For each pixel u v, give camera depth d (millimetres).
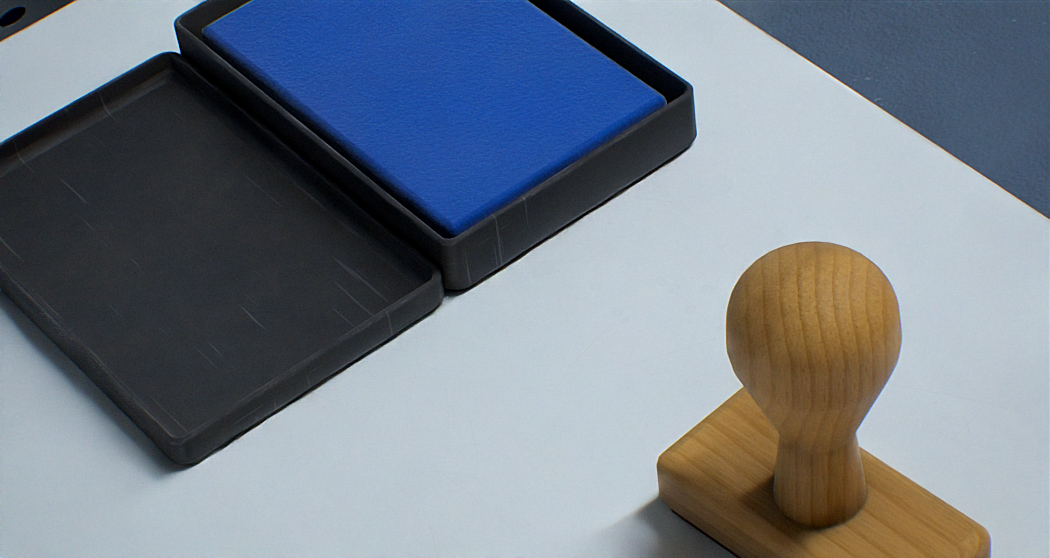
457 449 548
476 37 621
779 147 603
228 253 593
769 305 466
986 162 1705
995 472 529
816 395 466
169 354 573
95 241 601
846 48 1799
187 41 630
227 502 545
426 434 552
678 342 563
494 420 553
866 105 610
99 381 565
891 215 584
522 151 591
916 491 505
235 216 602
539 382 559
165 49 652
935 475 530
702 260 580
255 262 590
